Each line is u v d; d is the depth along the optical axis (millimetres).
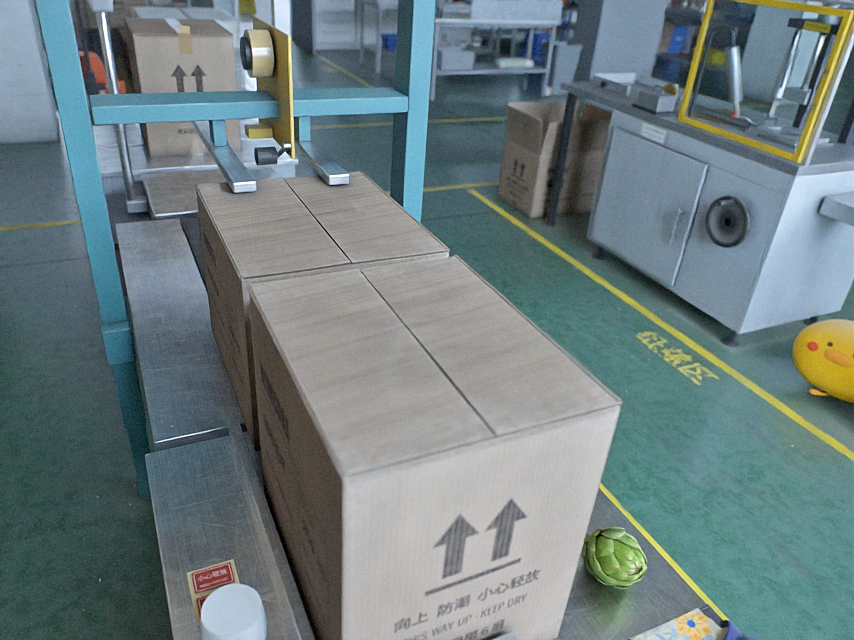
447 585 802
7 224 3707
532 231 4117
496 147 5700
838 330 2657
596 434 779
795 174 2605
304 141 1704
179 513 1154
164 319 1704
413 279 1006
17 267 3281
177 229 2191
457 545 770
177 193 2467
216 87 2773
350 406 731
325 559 781
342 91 1731
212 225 1319
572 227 4220
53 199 4062
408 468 668
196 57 2686
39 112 4914
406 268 1038
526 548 836
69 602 1727
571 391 783
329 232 1287
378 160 5166
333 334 855
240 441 1189
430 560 763
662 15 7724
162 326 1674
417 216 1931
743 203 2783
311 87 7283
